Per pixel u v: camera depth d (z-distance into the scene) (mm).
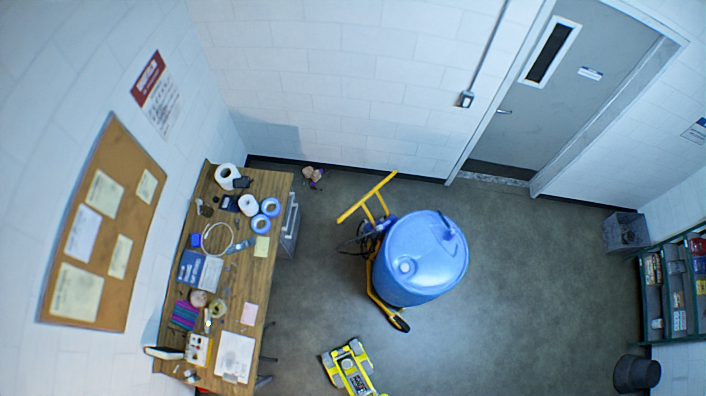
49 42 650
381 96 2031
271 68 1888
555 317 2454
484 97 1881
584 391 2122
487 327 2428
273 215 1962
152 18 1181
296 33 1618
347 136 2496
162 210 1609
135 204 1324
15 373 539
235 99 2198
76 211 919
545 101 1992
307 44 1689
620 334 2344
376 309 2483
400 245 1785
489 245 2745
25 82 597
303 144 2674
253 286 1789
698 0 775
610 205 2871
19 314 614
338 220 1843
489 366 2280
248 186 2037
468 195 2951
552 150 2490
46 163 756
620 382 2035
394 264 1752
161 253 1622
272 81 2000
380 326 2424
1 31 446
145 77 1258
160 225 1598
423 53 1652
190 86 1708
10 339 554
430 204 2895
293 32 1613
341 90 2024
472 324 2440
